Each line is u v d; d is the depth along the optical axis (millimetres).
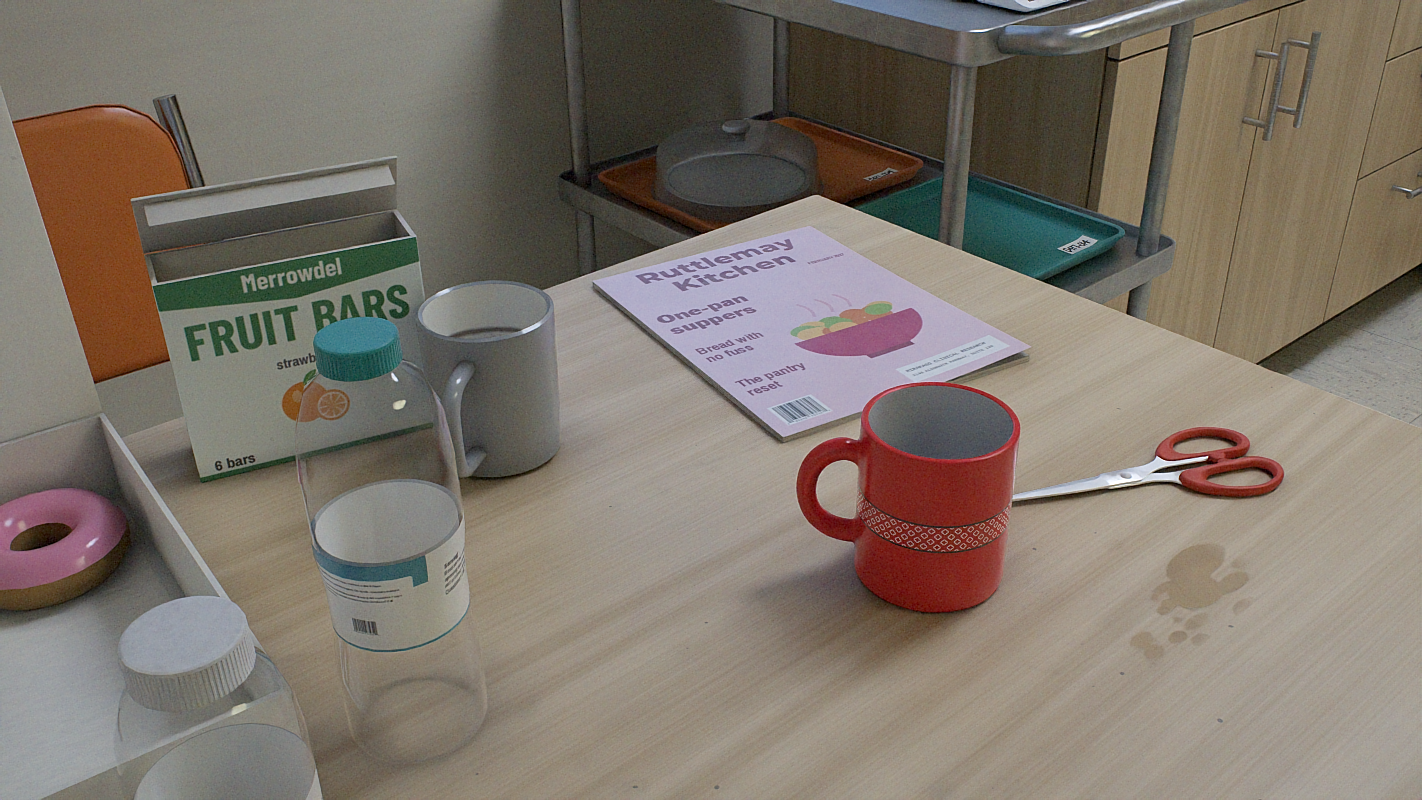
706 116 2009
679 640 673
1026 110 1746
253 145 1560
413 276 804
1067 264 1533
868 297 1002
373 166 789
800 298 1003
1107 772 591
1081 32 1158
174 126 1220
